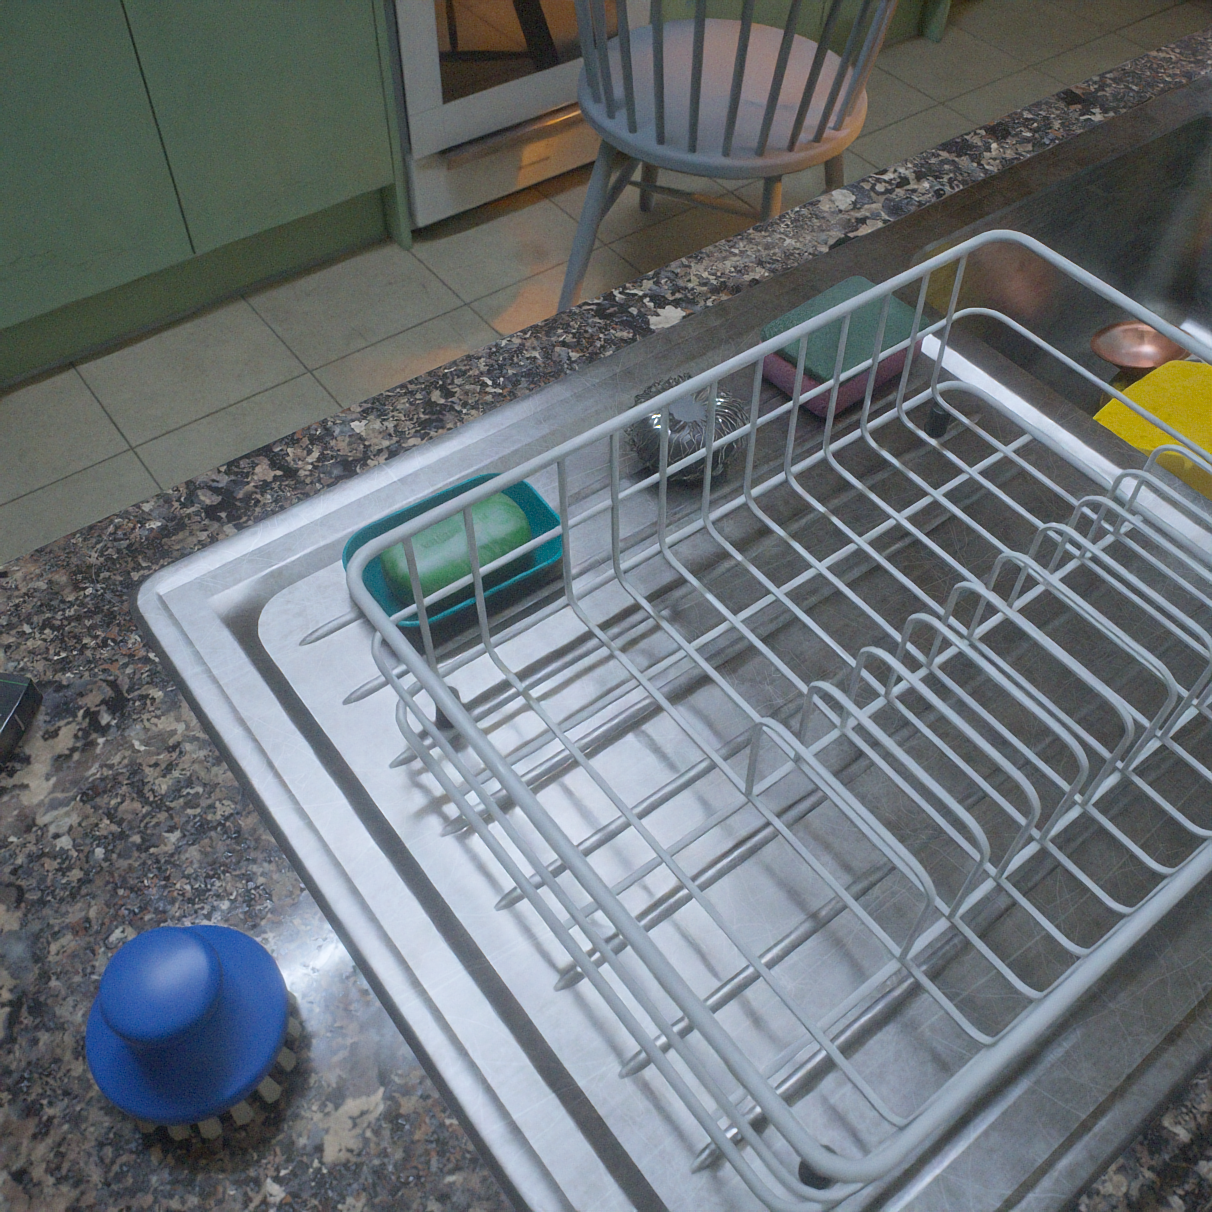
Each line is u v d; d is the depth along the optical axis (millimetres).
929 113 2661
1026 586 636
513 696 578
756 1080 346
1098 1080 466
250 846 521
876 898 519
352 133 2020
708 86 1848
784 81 1866
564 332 752
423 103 2035
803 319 720
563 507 536
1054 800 553
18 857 514
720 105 1812
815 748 541
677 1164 448
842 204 854
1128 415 847
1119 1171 447
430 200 2196
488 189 2267
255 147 1923
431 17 1935
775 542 649
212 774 543
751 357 554
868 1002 490
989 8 3009
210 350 2065
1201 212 1020
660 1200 439
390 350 2079
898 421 715
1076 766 565
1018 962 503
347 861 516
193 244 1969
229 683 572
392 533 476
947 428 709
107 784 538
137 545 629
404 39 1931
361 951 489
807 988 493
